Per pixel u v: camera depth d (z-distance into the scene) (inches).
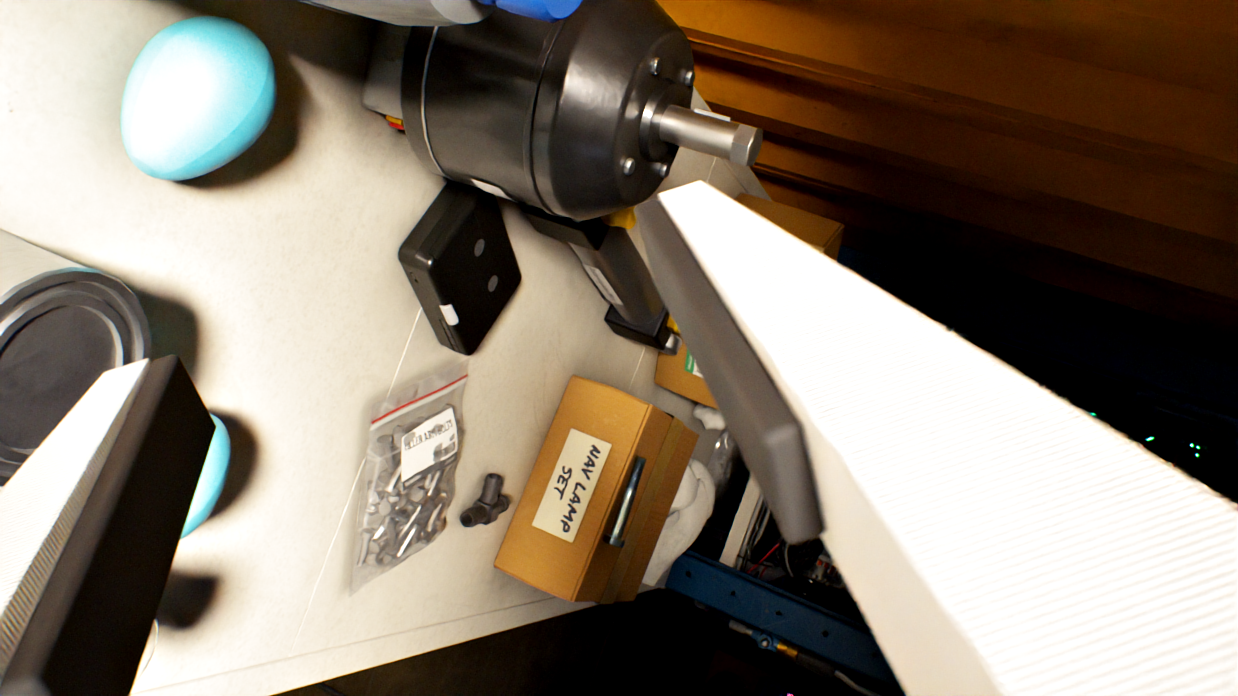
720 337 2.21
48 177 17.93
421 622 36.69
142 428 2.57
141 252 20.26
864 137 55.75
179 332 21.84
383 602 33.70
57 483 2.35
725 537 115.80
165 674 25.05
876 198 66.81
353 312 27.12
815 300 2.14
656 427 41.79
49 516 2.22
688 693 290.20
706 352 2.30
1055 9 33.91
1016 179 53.17
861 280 2.16
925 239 74.87
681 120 23.28
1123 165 49.46
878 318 2.01
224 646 26.80
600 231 33.57
